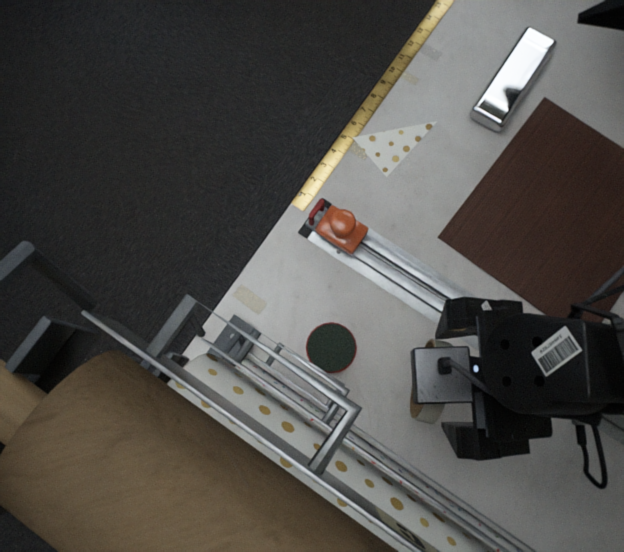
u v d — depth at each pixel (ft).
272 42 6.020
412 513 1.242
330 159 2.556
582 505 2.243
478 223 2.473
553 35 2.653
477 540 1.341
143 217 5.671
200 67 5.984
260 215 5.643
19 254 0.561
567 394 1.009
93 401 0.746
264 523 0.713
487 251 2.447
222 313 2.433
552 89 2.599
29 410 0.735
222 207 5.670
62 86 5.982
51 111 5.928
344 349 2.263
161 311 5.477
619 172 2.502
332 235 2.369
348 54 5.969
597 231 2.452
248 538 0.697
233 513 0.709
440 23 2.681
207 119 5.864
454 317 1.539
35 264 0.584
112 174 5.771
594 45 2.637
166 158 5.790
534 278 2.418
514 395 1.102
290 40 6.020
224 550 0.686
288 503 0.748
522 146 2.538
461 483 2.271
